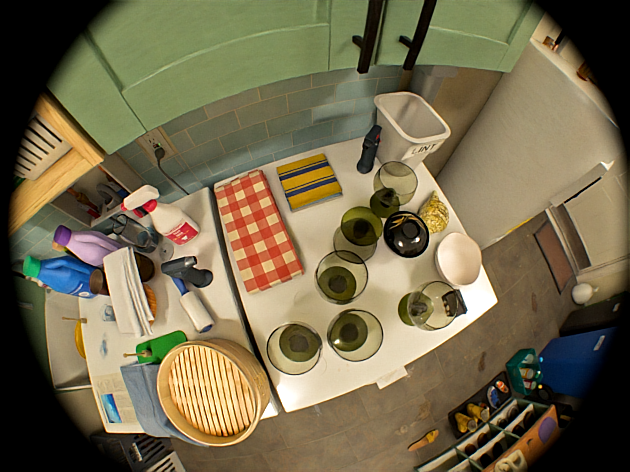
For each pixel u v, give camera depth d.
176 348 0.385
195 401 0.375
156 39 0.121
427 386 1.264
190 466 0.944
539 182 0.562
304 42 0.185
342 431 1.154
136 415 0.381
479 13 0.175
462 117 0.963
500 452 0.782
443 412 1.173
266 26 0.159
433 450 1.048
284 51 0.188
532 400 1.020
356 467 1.028
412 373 1.307
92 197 0.507
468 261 0.566
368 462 1.043
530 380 1.070
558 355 1.007
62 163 0.167
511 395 1.136
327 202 0.657
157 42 0.124
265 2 0.135
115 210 0.536
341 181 0.684
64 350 0.592
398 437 1.119
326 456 1.070
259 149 0.737
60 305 0.677
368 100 0.703
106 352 0.456
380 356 0.504
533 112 0.445
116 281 0.432
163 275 0.566
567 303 1.420
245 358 0.439
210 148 0.636
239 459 1.025
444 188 1.082
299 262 0.552
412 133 0.647
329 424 1.175
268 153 0.773
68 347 0.626
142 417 0.380
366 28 0.163
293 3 0.144
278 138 0.727
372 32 0.165
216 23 0.136
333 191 0.643
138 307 0.441
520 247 1.654
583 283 1.341
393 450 1.076
